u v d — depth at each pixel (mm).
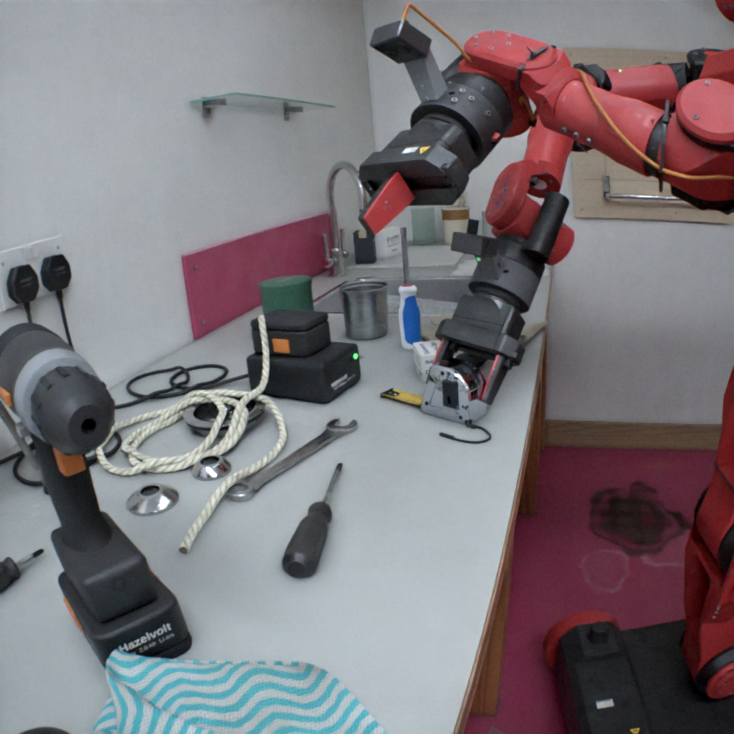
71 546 370
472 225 690
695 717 899
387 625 414
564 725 1131
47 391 265
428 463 651
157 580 402
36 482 641
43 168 786
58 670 359
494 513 545
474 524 532
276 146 1523
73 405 258
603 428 2379
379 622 418
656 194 1997
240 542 531
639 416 2327
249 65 1349
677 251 2058
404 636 401
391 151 547
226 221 1320
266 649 395
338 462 671
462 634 397
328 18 1789
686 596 941
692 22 1711
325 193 1853
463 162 532
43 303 818
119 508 594
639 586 1558
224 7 1206
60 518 369
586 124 520
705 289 2066
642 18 1778
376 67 2180
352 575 476
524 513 2014
